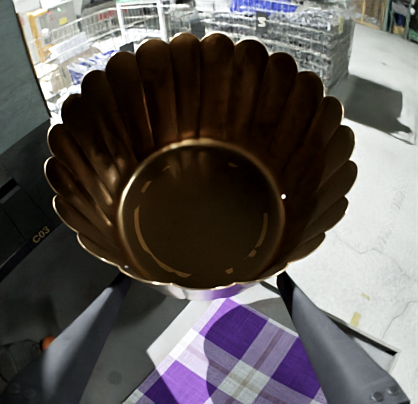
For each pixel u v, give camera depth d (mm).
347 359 76
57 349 80
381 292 1168
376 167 1750
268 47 2156
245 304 363
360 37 4083
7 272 272
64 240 452
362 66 3018
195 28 4239
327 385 79
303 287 1248
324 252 1361
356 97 2420
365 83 2657
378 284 1200
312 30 1790
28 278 401
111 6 4124
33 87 472
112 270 411
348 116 2182
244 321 347
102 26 4237
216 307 363
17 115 470
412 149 1874
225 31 2285
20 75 433
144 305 372
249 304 365
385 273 1233
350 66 2986
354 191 1618
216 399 279
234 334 336
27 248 289
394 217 1459
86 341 92
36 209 317
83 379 82
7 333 331
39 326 345
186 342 332
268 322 343
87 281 398
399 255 1288
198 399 280
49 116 543
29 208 320
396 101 2406
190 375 302
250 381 291
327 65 1918
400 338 989
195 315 359
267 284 377
